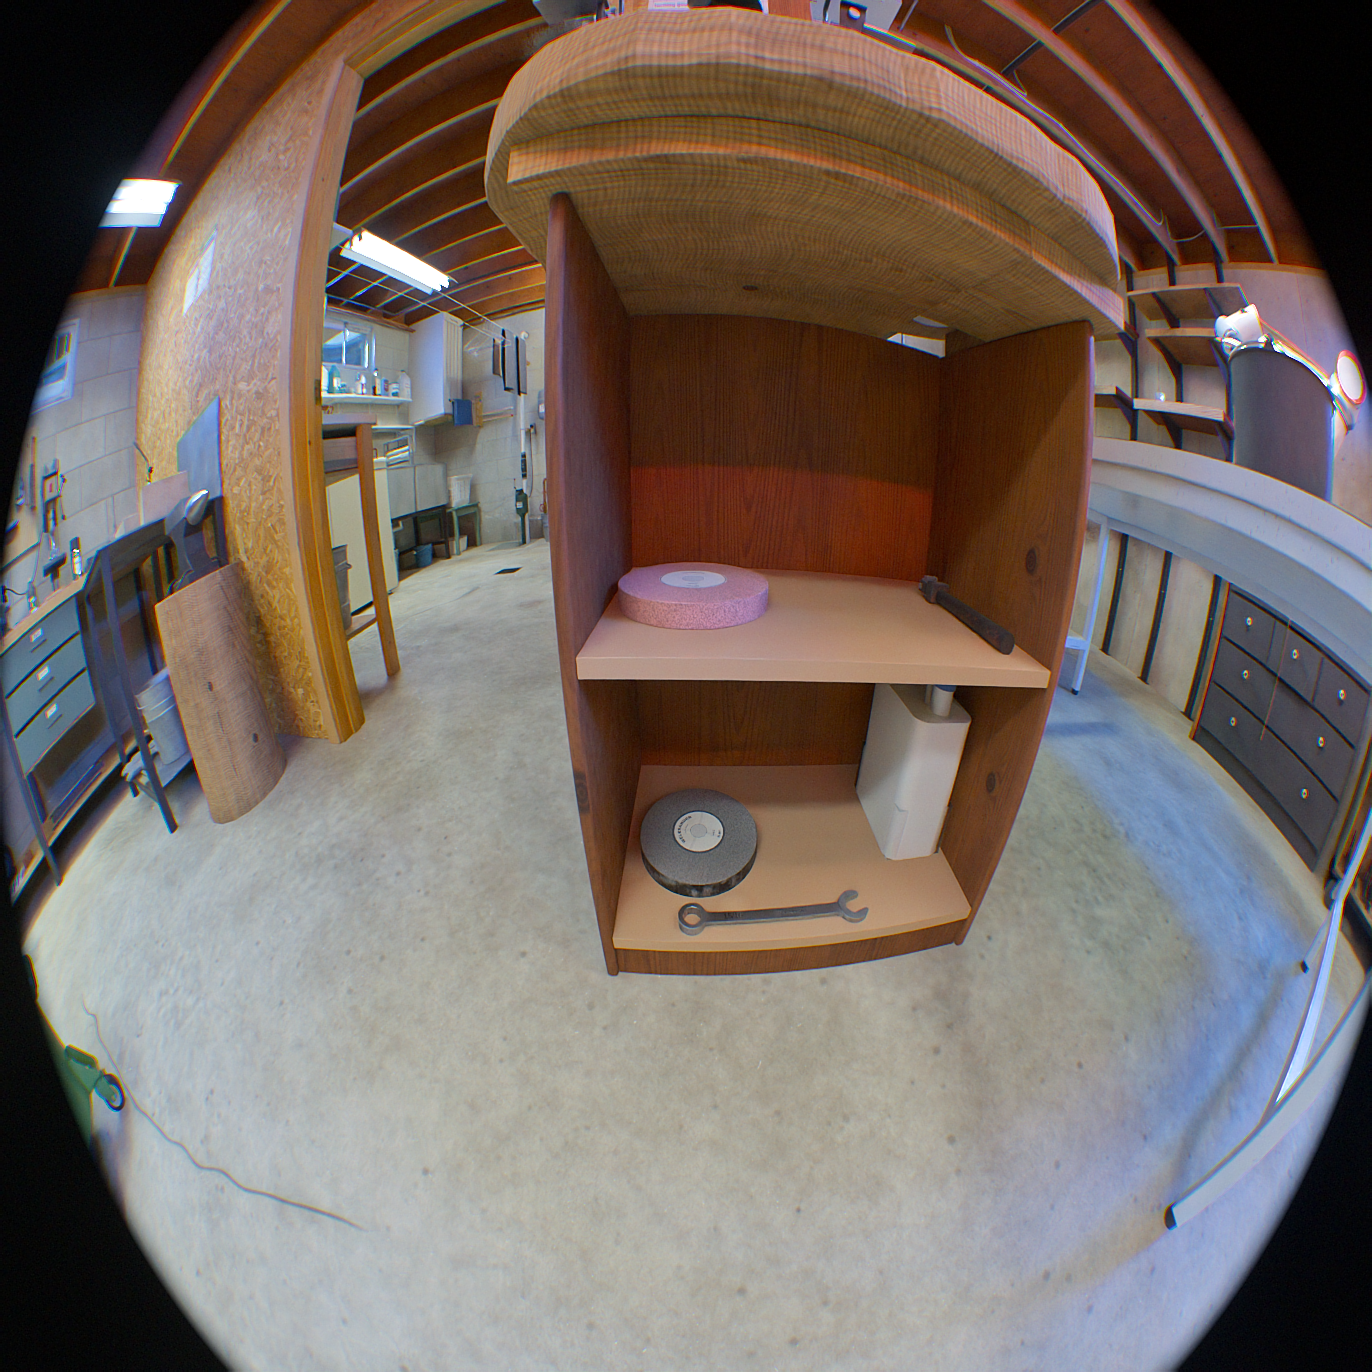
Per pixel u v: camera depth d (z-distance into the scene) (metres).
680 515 0.699
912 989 0.531
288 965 0.425
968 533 0.573
